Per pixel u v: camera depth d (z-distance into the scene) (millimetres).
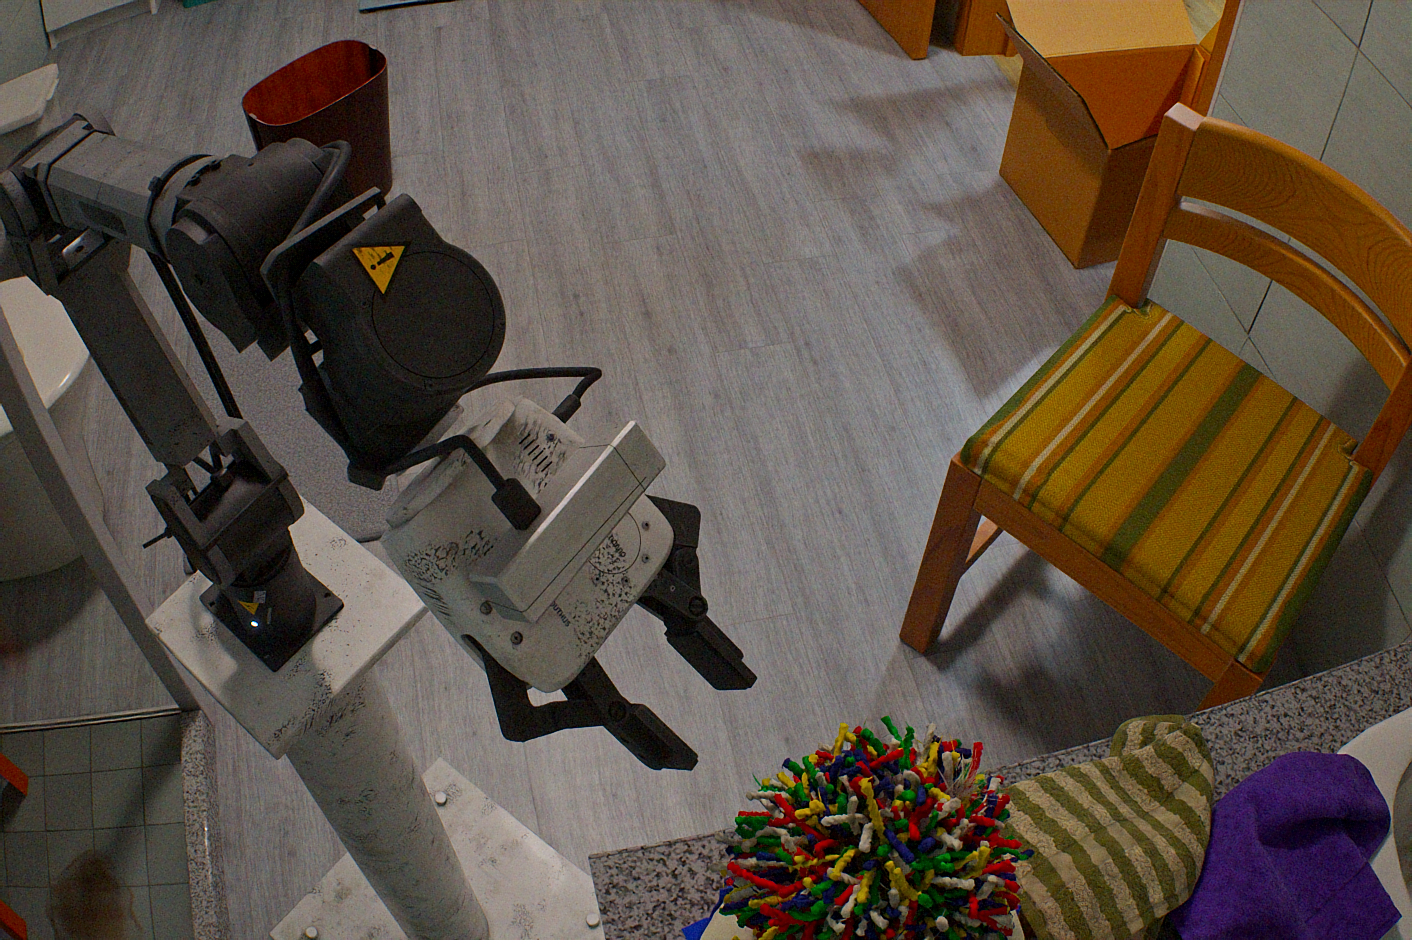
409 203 438
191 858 1545
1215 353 1633
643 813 1715
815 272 2404
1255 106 1759
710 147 2639
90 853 1545
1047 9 2397
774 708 1827
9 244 2435
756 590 1953
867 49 2920
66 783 1610
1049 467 1494
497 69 2815
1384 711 887
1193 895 772
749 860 576
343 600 921
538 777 1741
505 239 2434
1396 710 888
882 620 1927
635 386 2204
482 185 2538
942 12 2979
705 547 1999
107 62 2912
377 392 440
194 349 2212
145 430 741
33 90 2297
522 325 2287
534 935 1581
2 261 2399
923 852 533
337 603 913
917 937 552
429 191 2524
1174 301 2152
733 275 2389
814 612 1932
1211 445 1528
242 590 828
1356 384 1648
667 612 571
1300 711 889
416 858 1225
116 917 1486
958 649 1899
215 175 483
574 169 2577
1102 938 731
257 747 1738
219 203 454
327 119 2199
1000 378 2252
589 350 2253
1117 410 1557
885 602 1948
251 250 456
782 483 2084
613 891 794
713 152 2628
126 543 1948
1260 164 1458
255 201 459
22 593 1868
